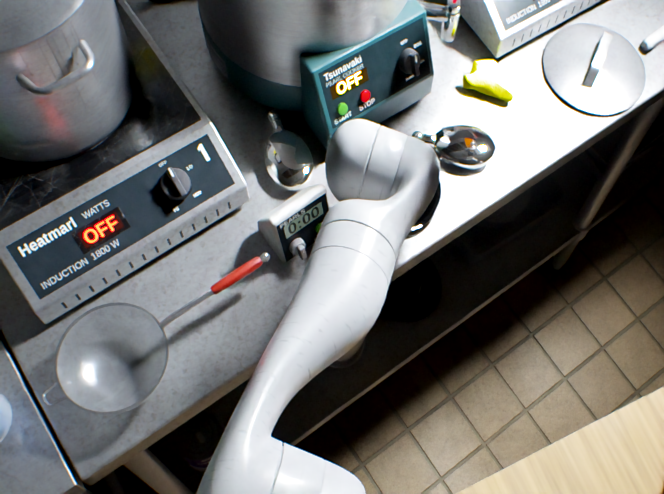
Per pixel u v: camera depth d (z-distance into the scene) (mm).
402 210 586
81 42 816
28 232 910
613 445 1151
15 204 913
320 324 509
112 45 890
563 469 1127
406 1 1046
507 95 1172
